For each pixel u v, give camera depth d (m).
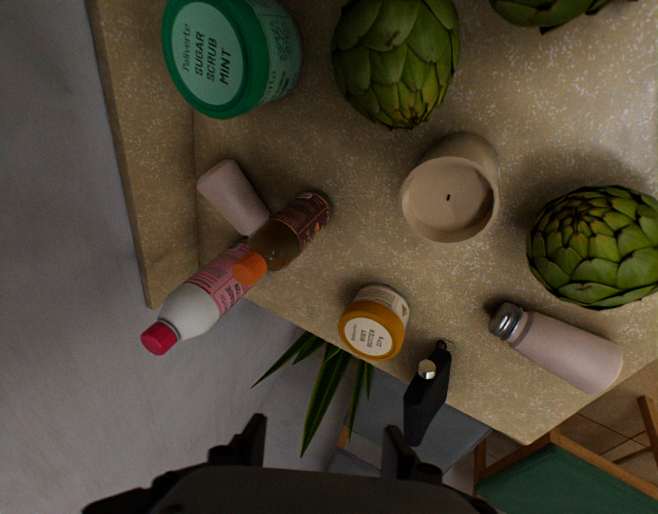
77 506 0.573
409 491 0.107
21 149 0.277
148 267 0.452
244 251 0.452
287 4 0.302
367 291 0.416
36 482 0.458
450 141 0.272
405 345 0.463
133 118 0.337
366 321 0.386
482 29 0.255
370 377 0.794
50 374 0.402
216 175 0.379
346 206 0.386
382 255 0.401
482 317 0.388
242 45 0.253
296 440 1.539
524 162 0.289
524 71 0.258
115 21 0.284
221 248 0.518
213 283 0.399
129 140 0.344
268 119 0.369
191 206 0.479
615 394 1.367
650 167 0.257
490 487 1.255
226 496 0.095
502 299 0.366
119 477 0.663
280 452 1.487
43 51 0.262
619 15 0.223
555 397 0.404
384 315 0.377
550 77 0.253
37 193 0.303
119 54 0.298
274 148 0.385
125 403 0.572
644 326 0.319
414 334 0.445
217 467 0.115
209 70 0.275
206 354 0.791
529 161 0.287
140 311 0.504
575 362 0.314
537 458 1.076
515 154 0.289
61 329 0.389
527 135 0.278
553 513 1.177
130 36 0.300
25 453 0.419
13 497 0.432
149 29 0.313
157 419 0.705
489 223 0.245
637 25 0.222
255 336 1.080
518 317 0.337
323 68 0.317
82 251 0.370
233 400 1.164
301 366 1.834
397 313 0.393
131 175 0.364
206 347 0.774
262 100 0.301
